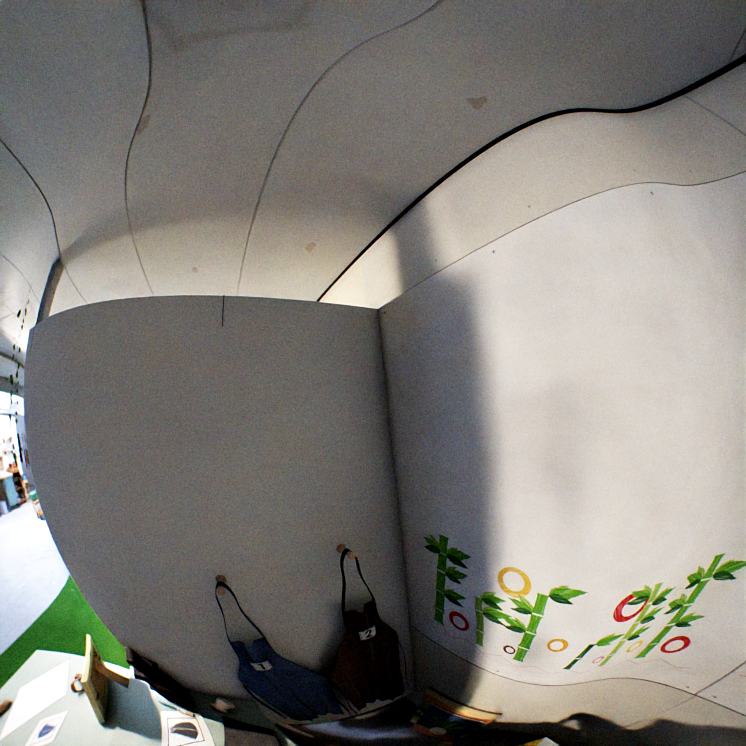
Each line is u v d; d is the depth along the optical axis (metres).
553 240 0.351
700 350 0.144
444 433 0.621
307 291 1.153
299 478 0.643
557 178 0.305
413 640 0.753
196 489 0.494
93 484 0.325
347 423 0.740
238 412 0.577
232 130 0.280
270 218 0.618
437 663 0.625
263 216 0.602
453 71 0.174
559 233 0.338
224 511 0.523
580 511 0.339
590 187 0.255
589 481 0.331
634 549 0.227
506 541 0.466
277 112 0.273
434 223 0.594
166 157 0.254
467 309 0.538
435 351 0.631
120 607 0.223
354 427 0.751
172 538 0.433
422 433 0.688
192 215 0.499
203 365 0.538
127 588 0.292
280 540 0.587
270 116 0.279
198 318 0.536
